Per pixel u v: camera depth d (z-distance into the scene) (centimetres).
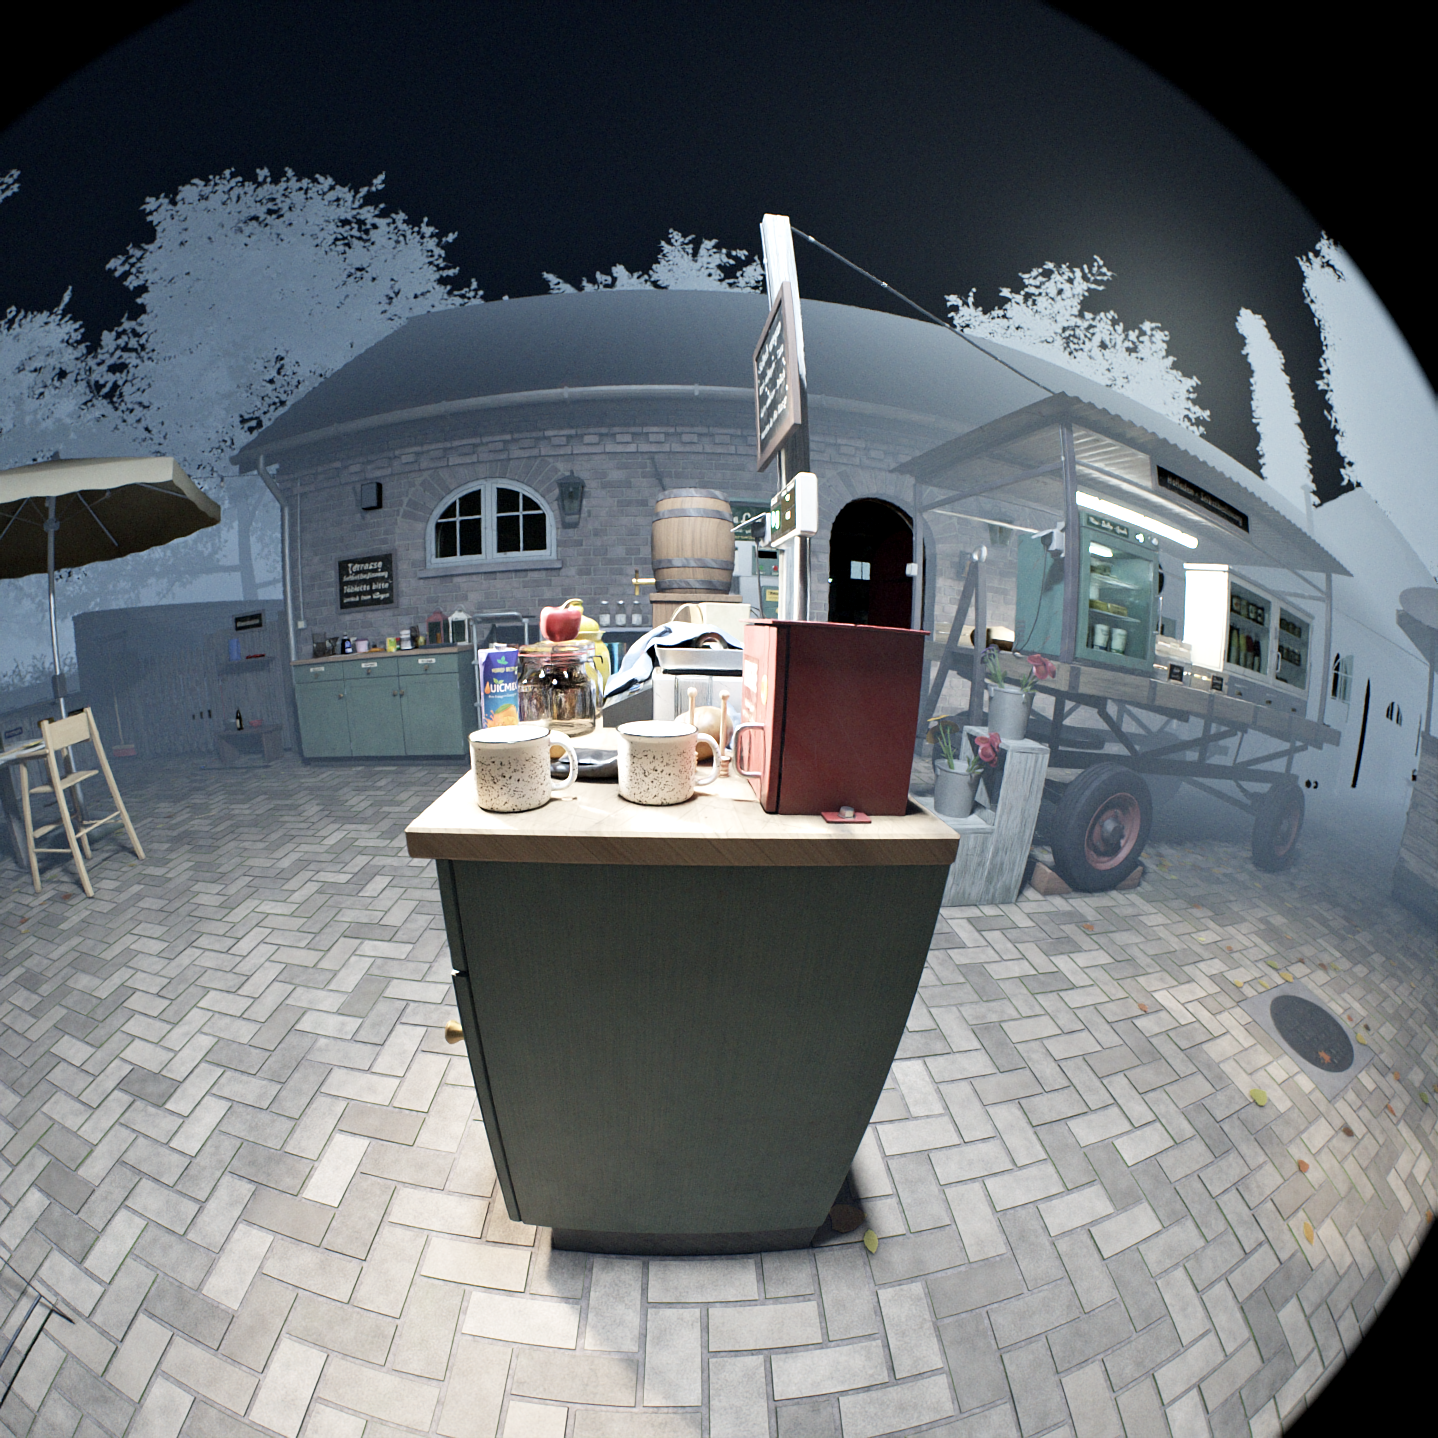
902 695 51.9
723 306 494.6
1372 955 85.4
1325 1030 73.5
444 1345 61.8
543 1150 71.3
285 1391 45.4
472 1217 89.1
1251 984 113.6
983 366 421.2
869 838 51.5
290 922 194.5
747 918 56.2
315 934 188.0
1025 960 160.5
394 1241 81.2
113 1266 54.3
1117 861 192.5
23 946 149.5
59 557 277.1
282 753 469.0
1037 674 165.8
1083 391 453.0
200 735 480.0
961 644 273.9
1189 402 1009.4
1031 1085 108.5
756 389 131.8
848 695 52.4
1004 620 393.3
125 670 457.1
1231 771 198.2
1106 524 145.4
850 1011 59.7
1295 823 174.5
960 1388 44.6
